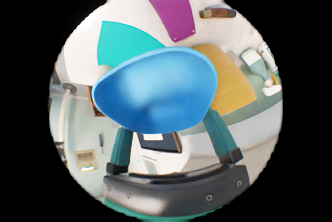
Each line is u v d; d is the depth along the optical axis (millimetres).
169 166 498
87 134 941
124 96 74
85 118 1020
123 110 74
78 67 84
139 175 51
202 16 60
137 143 895
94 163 770
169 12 51
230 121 279
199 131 391
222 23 69
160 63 55
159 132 97
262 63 87
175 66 59
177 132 495
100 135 1133
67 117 649
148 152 709
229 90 94
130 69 52
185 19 63
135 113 95
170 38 105
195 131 408
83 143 787
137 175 51
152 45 123
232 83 93
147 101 97
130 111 86
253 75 191
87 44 59
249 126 203
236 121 257
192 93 76
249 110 212
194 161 338
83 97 1082
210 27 87
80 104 991
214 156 299
